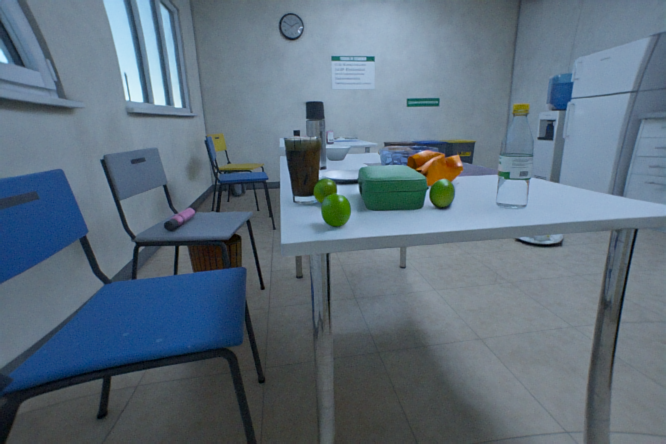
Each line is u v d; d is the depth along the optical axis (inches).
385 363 53.54
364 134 196.88
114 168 55.81
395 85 193.14
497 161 215.28
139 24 105.49
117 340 30.41
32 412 48.44
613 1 146.54
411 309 68.38
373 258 93.64
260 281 77.14
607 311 31.34
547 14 175.71
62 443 43.53
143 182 62.91
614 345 31.94
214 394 48.28
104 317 34.08
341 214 24.14
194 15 168.54
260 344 58.80
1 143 51.97
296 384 49.73
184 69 152.05
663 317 65.79
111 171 55.12
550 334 59.81
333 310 68.56
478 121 206.71
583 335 59.53
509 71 202.39
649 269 84.93
